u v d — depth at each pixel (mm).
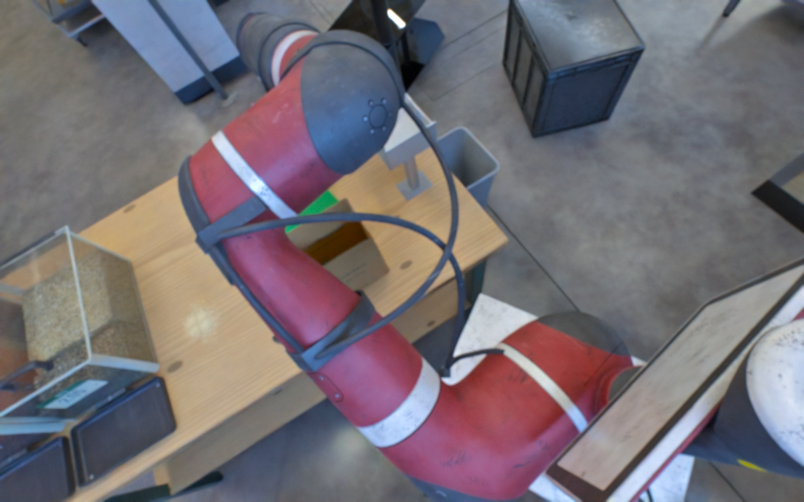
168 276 1000
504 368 428
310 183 337
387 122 338
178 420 843
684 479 651
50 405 774
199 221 319
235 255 321
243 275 326
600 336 436
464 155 1649
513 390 408
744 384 195
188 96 2478
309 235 799
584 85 1662
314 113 308
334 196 995
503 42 2234
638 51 1537
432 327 1333
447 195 938
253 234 321
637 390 337
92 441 857
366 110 318
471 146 1547
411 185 941
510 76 2067
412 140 763
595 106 1797
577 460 314
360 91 313
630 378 382
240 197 313
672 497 645
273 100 318
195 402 852
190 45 2146
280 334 327
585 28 1608
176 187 1120
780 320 235
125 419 863
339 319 351
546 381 403
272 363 853
